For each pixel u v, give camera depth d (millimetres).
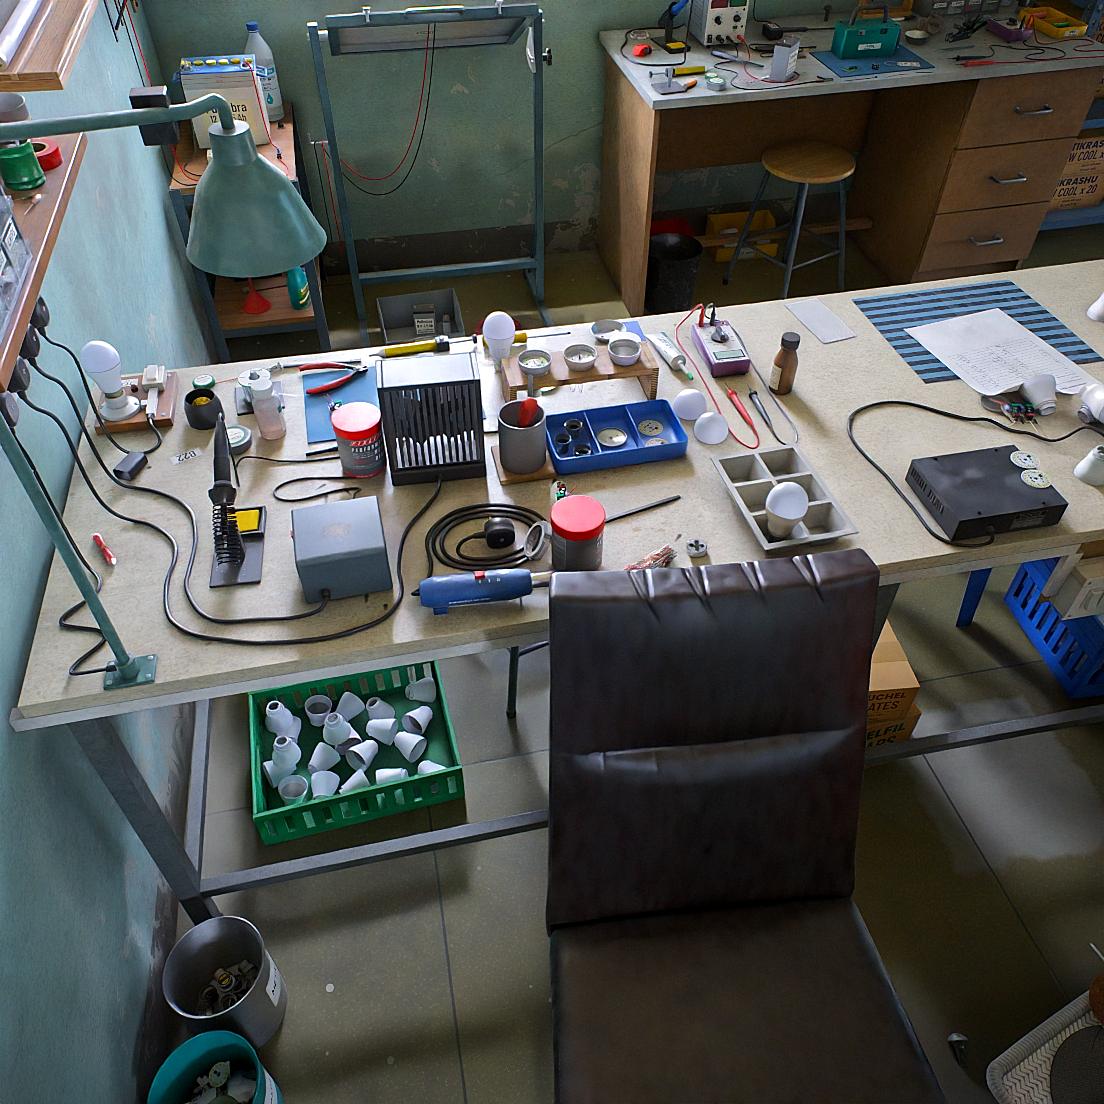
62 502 1462
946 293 1862
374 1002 1627
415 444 1402
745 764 1151
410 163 3217
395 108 3084
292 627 1243
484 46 3012
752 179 3531
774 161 3024
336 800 1779
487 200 3365
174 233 2660
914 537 1367
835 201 3673
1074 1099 1390
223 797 1909
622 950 1215
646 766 1139
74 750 1363
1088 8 2966
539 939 1703
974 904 1754
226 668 1195
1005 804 1901
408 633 1236
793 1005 1163
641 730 1118
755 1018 1151
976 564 1378
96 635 1234
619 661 1070
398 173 3231
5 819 1128
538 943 1698
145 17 2769
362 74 2994
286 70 2941
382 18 2383
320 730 2005
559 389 1634
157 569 1320
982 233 3191
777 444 1523
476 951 1688
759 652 1081
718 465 1426
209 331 2959
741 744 1153
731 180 3515
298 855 1819
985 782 1936
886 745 1806
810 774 1168
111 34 2306
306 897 1759
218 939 1584
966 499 1355
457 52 3008
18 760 1183
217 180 1005
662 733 1125
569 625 1047
